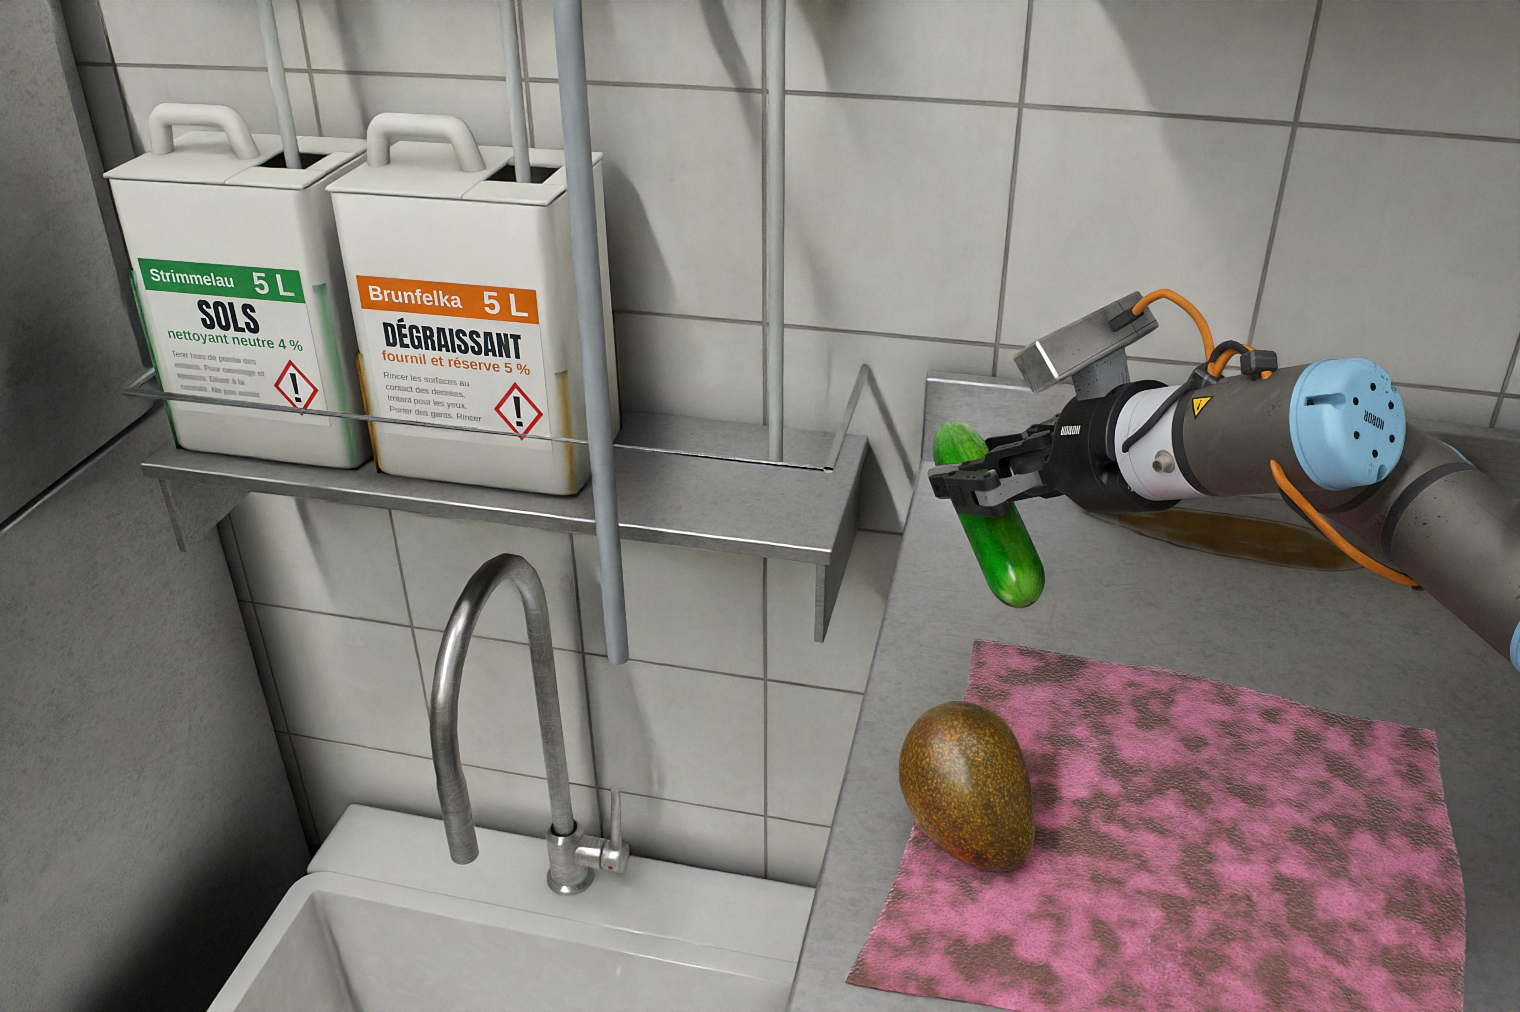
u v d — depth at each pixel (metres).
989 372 1.072
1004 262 1.018
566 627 1.336
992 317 1.045
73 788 1.175
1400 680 0.842
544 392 0.993
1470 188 0.905
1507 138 0.881
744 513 1.025
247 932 1.499
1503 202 0.904
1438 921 0.669
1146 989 0.638
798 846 1.431
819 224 1.038
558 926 1.386
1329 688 0.836
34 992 1.148
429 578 1.345
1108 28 0.907
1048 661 0.861
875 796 0.757
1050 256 1.007
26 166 1.037
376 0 1.022
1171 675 0.847
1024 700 0.828
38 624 1.108
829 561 0.984
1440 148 0.896
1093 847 0.720
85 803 1.194
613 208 1.072
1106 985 0.640
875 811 0.747
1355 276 0.958
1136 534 0.995
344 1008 1.530
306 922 1.422
